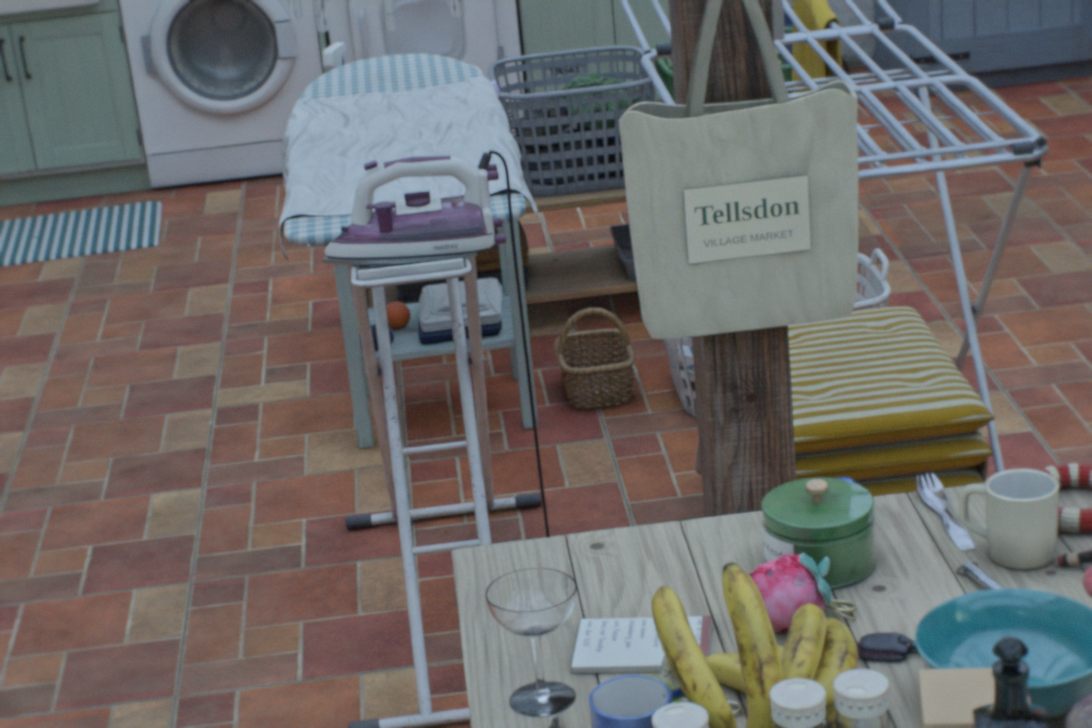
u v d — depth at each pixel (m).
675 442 4.677
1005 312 5.206
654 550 2.570
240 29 7.042
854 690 2.044
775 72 2.673
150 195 6.789
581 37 6.741
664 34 6.762
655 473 4.540
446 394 5.048
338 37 6.684
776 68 2.671
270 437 4.907
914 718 2.175
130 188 6.851
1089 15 6.953
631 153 2.695
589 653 2.339
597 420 4.826
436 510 4.422
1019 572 2.437
